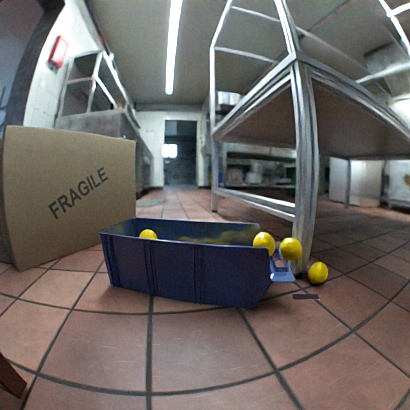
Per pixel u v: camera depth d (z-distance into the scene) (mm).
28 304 281
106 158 769
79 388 140
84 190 677
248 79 3254
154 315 361
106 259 446
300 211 479
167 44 2083
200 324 341
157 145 4872
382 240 747
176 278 411
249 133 1396
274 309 378
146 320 341
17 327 196
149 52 2243
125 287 452
